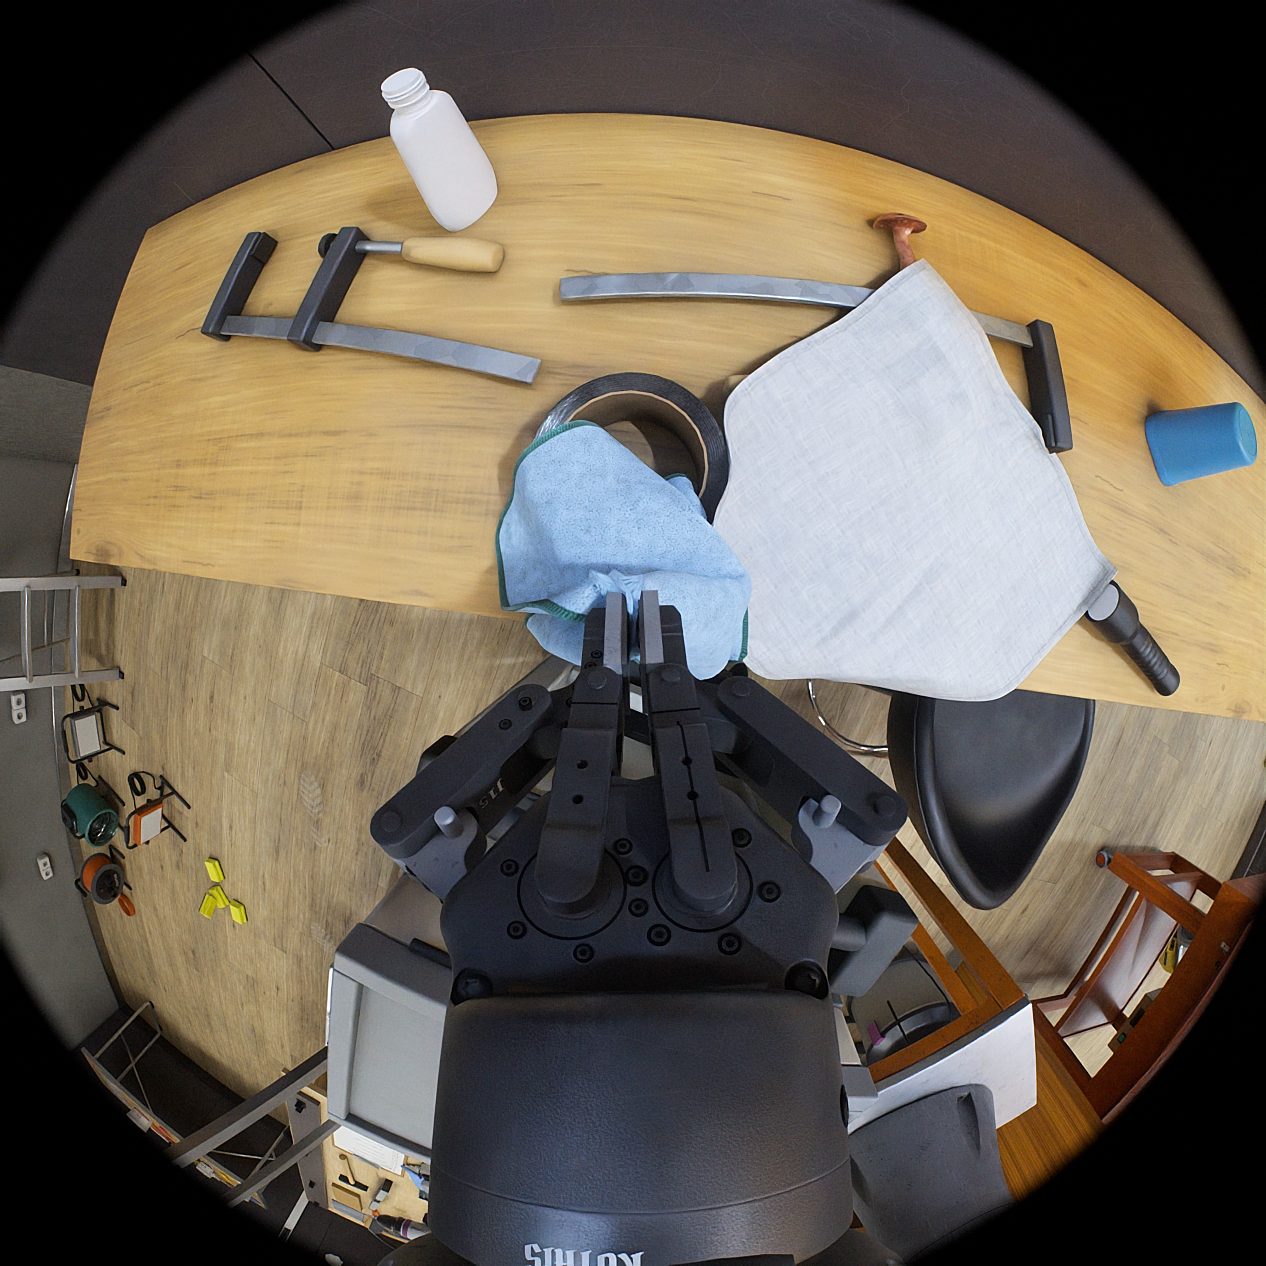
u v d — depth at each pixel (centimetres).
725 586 22.8
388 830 10.3
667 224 26.5
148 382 30.1
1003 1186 20.5
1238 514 24.3
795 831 11.2
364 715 145.4
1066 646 28.0
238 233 27.9
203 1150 27.5
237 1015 177.9
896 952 32.9
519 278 27.7
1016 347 25.6
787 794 12.1
